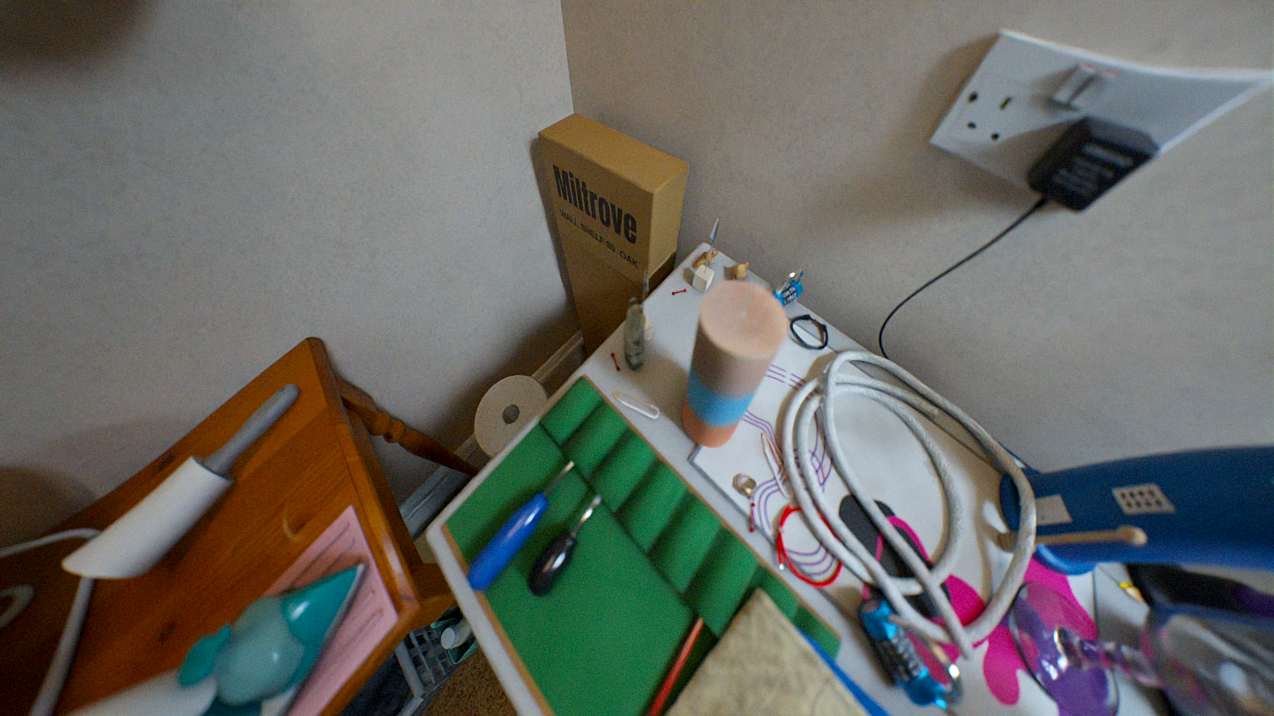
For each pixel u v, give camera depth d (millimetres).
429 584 332
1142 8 151
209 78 234
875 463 323
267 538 271
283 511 286
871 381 364
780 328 204
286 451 320
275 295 367
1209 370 200
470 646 690
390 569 268
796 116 338
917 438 337
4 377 222
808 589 268
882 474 317
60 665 209
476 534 290
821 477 317
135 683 206
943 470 309
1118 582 254
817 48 287
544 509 291
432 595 324
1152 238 189
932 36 223
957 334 336
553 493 311
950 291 319
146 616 229
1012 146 219
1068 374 270
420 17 348
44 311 219
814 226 397
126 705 135
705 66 379
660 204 442
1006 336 298
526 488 313
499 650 245
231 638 165
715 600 248
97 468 281
